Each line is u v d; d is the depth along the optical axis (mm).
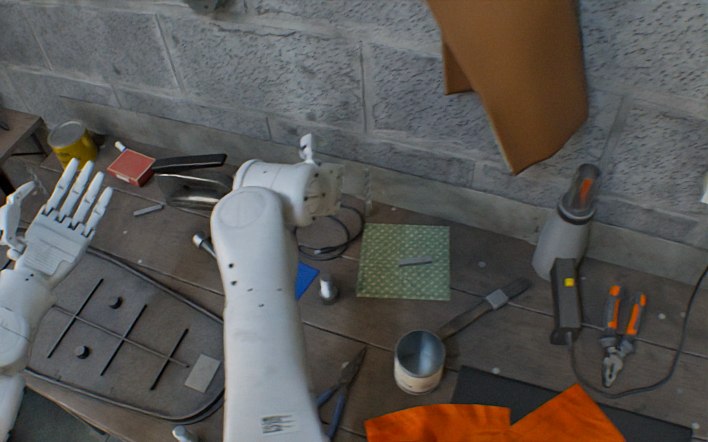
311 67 893
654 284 933
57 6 987
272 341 498
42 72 1189
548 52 591
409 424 800
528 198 939
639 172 801
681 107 691
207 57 960
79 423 1612
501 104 635
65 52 1093
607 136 776
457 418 802
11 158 1624
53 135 1159
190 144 1171
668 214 838
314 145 796
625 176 817
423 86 838
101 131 1267
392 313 929
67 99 1216
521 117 652
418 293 950
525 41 573
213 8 825
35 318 572
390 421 809
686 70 646
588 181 769
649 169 789
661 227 865
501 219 991
